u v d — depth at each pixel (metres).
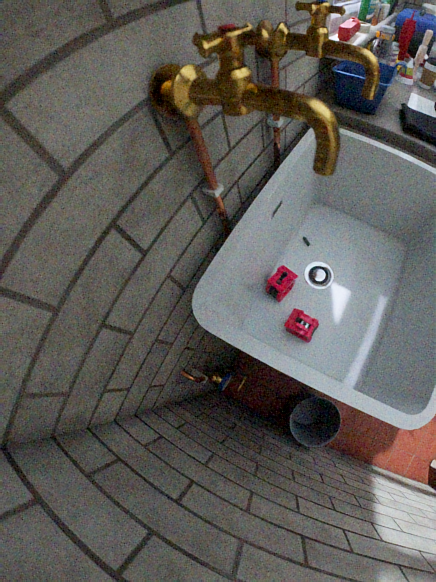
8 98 0.067
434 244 0.485
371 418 1.039
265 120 0.361
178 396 0.647
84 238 0.182
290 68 0.318
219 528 0.233
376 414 0.286
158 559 0.143
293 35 0.194
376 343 0.587
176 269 0.364
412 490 0.717
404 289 0.577
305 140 0.453
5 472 0.122
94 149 0.144
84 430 0.275
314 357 0.591
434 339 0.346
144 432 0.387
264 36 0.096
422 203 0.502
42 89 0.081
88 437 0.267
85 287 0.208
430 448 0.944
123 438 0.325
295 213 0.616
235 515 0.277
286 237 0.644
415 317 0.452
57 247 0.158
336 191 0.645
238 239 0.382
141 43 0.113
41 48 0.064
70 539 0.112
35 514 0.110
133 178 0.201
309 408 1.083
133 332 0.326
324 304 0.631
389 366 0.468
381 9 0.421
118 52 0.104
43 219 0.134
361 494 0.541
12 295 0.130
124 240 0.234
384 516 0.424
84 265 0.196
